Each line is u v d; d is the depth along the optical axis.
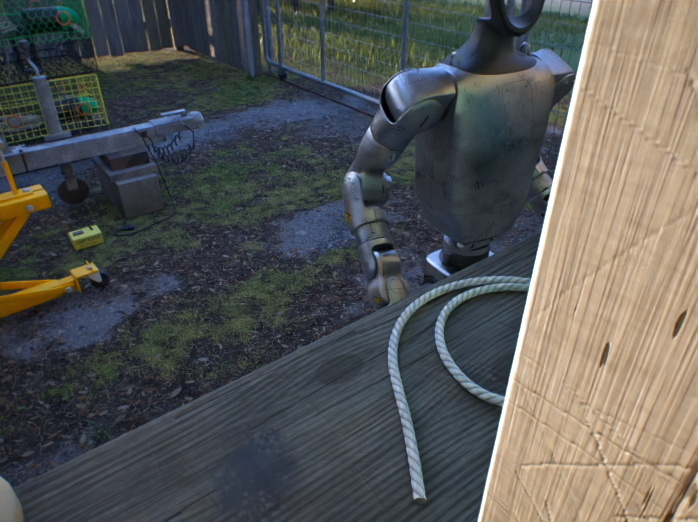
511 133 0.823
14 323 2.055
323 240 2.581
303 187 3.079
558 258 0.136
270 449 0.477
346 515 0.425
